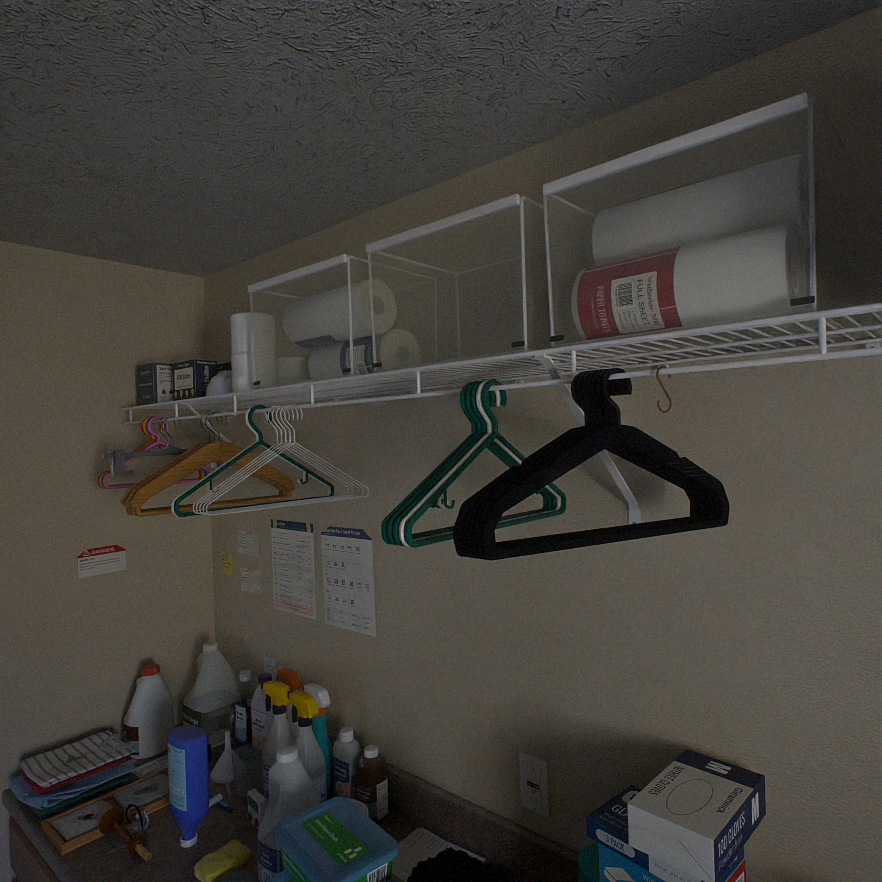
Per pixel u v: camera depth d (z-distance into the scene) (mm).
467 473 1392
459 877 966
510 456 1022
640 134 1109
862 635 902
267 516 1934
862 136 890
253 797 1494
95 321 1902
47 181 1352
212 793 1644
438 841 1407
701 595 1054
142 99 1045
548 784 1263
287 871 1064
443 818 1433
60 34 875
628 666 1145
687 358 1054
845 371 910
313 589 1781
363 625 1637
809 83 932
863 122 889
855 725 910
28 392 1764
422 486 896
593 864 1022
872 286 886
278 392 1491
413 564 1512
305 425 1792
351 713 1681
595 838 964
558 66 990
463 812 1392
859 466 901
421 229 1070
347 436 1668
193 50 920
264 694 1808
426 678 1490
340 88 1032
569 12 864
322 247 1723
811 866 952
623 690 1153
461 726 1419
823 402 929
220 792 1648
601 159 1160
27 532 1754
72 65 947
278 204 1526
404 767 1547
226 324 2074
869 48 882
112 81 991
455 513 1418
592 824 967
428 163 1325
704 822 855
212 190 1429
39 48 904
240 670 2060
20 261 1758
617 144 1138
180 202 1493
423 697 1498
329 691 1743
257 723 1813
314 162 1302
